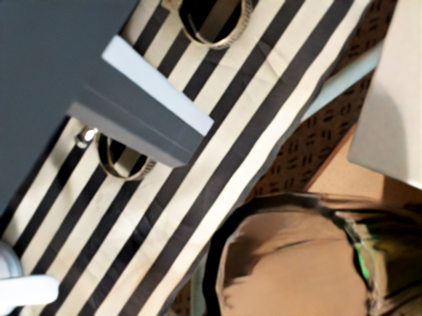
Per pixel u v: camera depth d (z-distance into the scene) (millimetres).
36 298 512
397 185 470
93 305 537
